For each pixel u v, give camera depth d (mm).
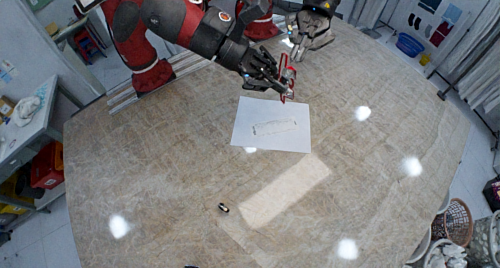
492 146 1463
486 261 600
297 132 623
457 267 605
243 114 665
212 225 476
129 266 402
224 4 1390
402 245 413
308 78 760
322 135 616
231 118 659
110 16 445
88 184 526
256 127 635
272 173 553
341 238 446
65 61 976
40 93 840
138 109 694
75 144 612
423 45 2279
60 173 1140
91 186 523
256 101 695
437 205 459
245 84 343
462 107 1814
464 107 1815
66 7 1708
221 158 581
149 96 728
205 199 514
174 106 694
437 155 556
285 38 923
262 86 355
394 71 803
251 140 611
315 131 625
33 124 704
